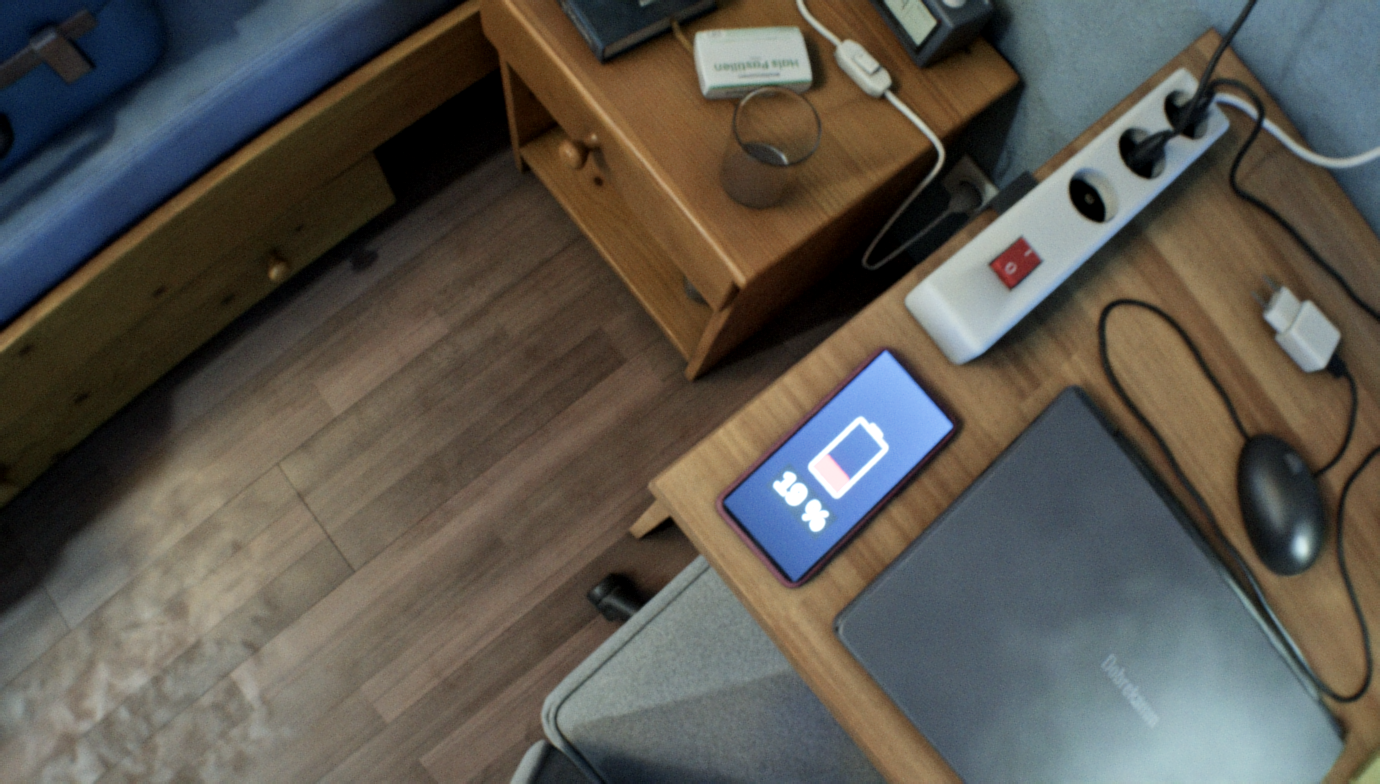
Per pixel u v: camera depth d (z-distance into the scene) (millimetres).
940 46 811
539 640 1204
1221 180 616
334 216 1165
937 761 512
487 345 1269
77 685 1104
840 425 532
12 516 1131
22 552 1125
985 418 555
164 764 1103
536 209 1315
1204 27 664
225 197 946
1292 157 632
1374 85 567
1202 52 638
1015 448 528
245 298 1170
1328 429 591
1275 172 626
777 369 1318
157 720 1113
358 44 939
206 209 937
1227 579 535
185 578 1154
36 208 792
